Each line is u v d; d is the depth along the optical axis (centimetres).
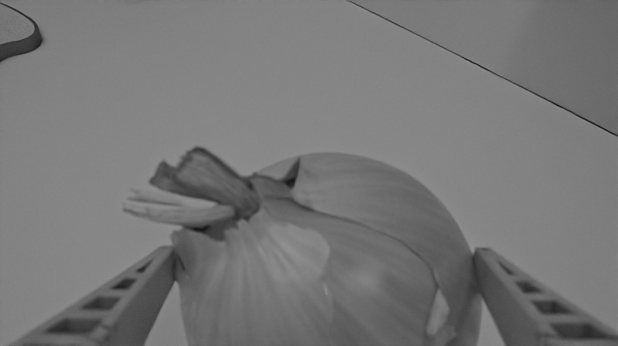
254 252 10.8
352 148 39.5
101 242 31.7
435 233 11.6
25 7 51.9
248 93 43.7
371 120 42.1
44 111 40.3
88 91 42.5
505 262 11.7
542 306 9.9
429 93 45.4
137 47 47.7
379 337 10.3
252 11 54.0
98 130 39.1
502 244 33.7
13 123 39.1
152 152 37.8
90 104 41.3
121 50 47.2
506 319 10.4
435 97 45.0
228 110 41.9
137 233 32.4
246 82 44.8
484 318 29.6
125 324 9.6
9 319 27.6
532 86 46.4
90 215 33.2
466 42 49.1
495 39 46.8
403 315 10.5
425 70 48.0
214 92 43.5
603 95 42.1
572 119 44.1
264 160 37.9
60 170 35.9
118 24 50.5
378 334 10.3
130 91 42.8
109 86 43.2
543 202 36.7
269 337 10.4
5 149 37.0
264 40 50.0
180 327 28.0
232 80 44.9
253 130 40.3
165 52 47.4
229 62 46.9
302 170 11.3
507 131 42.3
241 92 43.7
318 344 10.2
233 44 49.1
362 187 11.7
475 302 12.0
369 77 46.6
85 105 41.2
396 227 11.1
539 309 10.0
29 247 31.1
